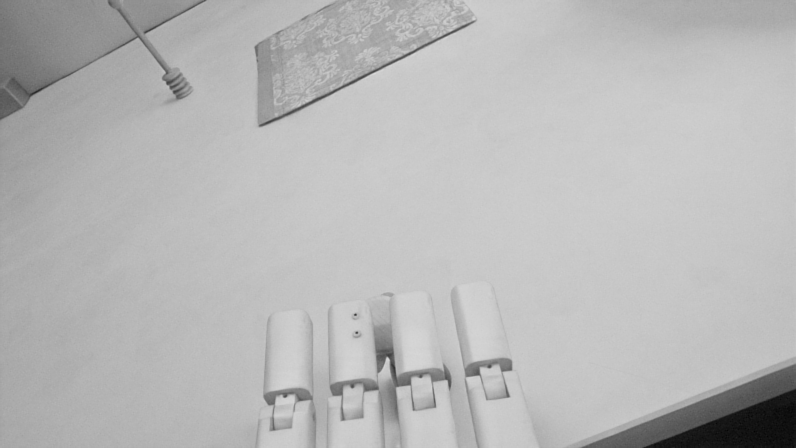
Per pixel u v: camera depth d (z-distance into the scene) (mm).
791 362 195
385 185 355
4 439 338
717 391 198
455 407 233
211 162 475
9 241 535
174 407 299
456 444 154
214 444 271
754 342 203
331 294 308
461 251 291
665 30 346
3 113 854
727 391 198
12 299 454
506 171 318
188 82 605
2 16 816
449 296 274
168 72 592
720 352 205
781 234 226
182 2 843
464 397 235
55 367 367
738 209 242
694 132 281
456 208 314
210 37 710
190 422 287
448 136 363
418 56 452
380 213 338
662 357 213
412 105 406
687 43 329
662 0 368
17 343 406
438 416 159
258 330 312
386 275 301
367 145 394
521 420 155
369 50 485
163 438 287
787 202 235
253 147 462
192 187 458
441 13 477
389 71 455
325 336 289
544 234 276
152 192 482
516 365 235
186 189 460
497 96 371
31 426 336
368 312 189
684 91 303
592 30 378
